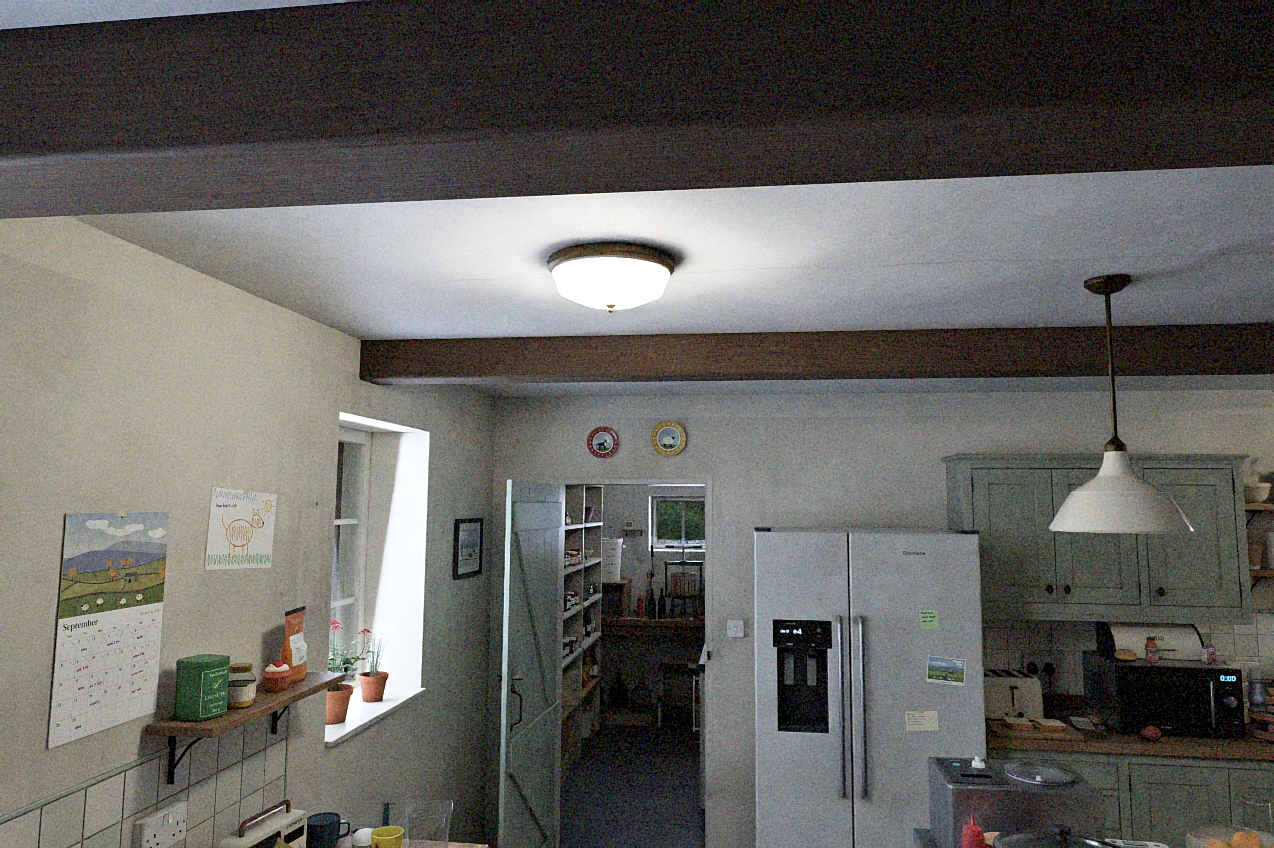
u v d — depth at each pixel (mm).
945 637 3360
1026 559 3793
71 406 1703
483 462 4331
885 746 3347
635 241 1828
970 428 4198
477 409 4245
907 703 3353
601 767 5945
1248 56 819
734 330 2760
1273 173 1428
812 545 3467
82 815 1712
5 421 1551
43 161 998
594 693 6945
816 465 4280
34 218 1616
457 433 3952
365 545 3572
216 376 2165
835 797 3352
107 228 1767
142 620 1889
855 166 990
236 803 2225
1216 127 881
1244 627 3928
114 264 1818
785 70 881
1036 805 2158
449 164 993
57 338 1669
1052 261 1955
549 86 914
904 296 2290
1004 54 852
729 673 4229
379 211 1652
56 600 1662
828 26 879
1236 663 3886
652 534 7843
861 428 4270
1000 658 4056
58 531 1668
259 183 1058
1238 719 3465
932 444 4214
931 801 2395
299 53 960
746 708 4200
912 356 2711
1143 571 3715
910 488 4207
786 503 4281
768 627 3456
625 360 2837
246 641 2285
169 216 1691
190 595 2057
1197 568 3695
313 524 2640
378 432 3641
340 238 1823
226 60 972
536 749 3953
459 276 2125
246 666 2067
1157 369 2616
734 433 4354
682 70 896
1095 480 2039
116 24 997
